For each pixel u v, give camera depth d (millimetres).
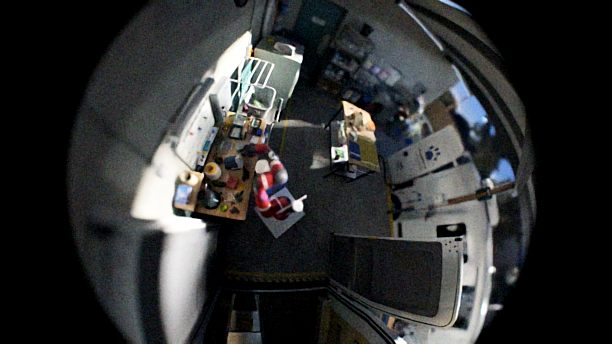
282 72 1712
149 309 224
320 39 2547
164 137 555
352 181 2749
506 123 856
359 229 2666
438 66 2256
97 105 144
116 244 170
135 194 409
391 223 3020
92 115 134
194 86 679
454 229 1822
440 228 2081
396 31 1902
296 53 1613
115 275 143
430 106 9417
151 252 301
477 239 1370
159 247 349
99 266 102
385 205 3163
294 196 2376
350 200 2794
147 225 302
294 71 1689
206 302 858
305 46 2754
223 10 519
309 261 2124
